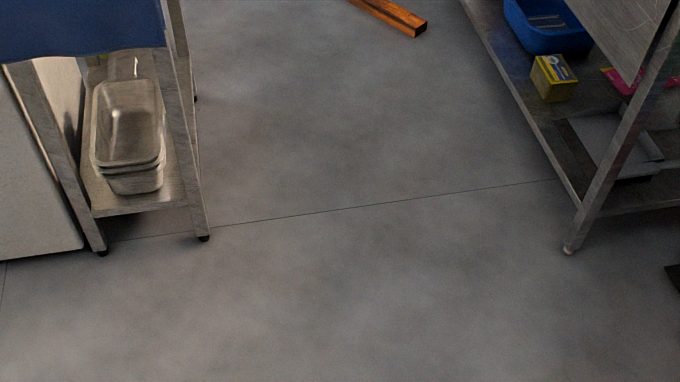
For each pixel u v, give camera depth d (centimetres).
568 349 164.3
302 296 172.8
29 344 161.9
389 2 256.8
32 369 157.5
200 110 219.6
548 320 169.6
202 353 161.4
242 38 246.5
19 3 107.6
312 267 178.9
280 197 195.2
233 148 208.2
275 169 202.6
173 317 167.8
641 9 132.2
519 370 160.3
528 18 221.2
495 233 188.1
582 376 159.6
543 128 188.5
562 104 195.6
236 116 218.1
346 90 228.0
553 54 208.1
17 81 131.2
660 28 133.0
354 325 167.5
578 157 180.8
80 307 169.1
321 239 185.3
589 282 177.7
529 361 161.9
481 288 175.7
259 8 259.8
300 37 247.7
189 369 158.5
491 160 207.3
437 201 195.5
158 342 163.1
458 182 200.8
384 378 158.1
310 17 256.4
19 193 155.5
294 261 180.1
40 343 162.1
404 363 160.8
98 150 160.8
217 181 198.8
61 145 146.3
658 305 173.3
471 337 165.9
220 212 190.9
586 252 184.3
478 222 190.6
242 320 167.7
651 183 175.3
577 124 189.4
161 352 161.3
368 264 180.0
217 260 179.7
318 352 162.3
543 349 164.1
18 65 128.5
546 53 207.2
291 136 212.4
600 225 190.8
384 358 161.6
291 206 193.0
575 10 156.9
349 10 260.2
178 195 168.8
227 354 161.4
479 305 172.2
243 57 238.9
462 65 238.7
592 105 195.7
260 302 171.3
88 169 174.1
